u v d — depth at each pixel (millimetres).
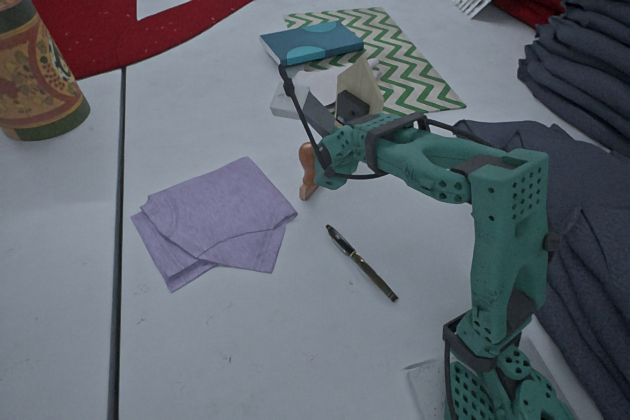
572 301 395
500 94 741
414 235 500
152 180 557
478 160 257
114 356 398
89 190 541
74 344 393
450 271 464
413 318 421
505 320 266
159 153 598
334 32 834
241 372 378
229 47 847
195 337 401
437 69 802
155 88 726
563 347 381
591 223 383
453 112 695
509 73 798
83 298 428
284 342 399
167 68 778
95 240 482
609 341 348
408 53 839
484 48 874
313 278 452
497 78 783
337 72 756
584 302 380
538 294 282
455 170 255
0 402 354
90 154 593
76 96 629
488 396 341
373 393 368
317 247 483
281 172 576
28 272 449
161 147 608
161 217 500
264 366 382
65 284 439
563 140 538
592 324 369
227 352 391
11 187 541
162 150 604
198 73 767
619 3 555
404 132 327
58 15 919
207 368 380
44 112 587
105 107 679
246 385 370
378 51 842
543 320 408
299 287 444
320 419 351
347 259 472
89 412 351
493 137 572
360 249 483
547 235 257
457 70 801
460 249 486
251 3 1022
